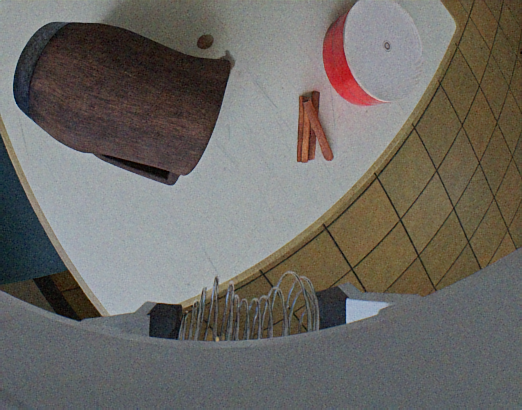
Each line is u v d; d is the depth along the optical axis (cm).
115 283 19.9
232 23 32.0
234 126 26.6
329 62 25.3
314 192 20.9
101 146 19.1
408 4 27.0
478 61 62.9
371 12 23.0
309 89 26.4
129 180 25.9
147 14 34.7
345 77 22.4
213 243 20.8
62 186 26.6
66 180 26.9
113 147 18.7
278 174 23.0
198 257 20.3
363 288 39.4
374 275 40.8
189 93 18.5
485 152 41.3
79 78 19.1
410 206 50.7
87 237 23.2
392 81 19.2
